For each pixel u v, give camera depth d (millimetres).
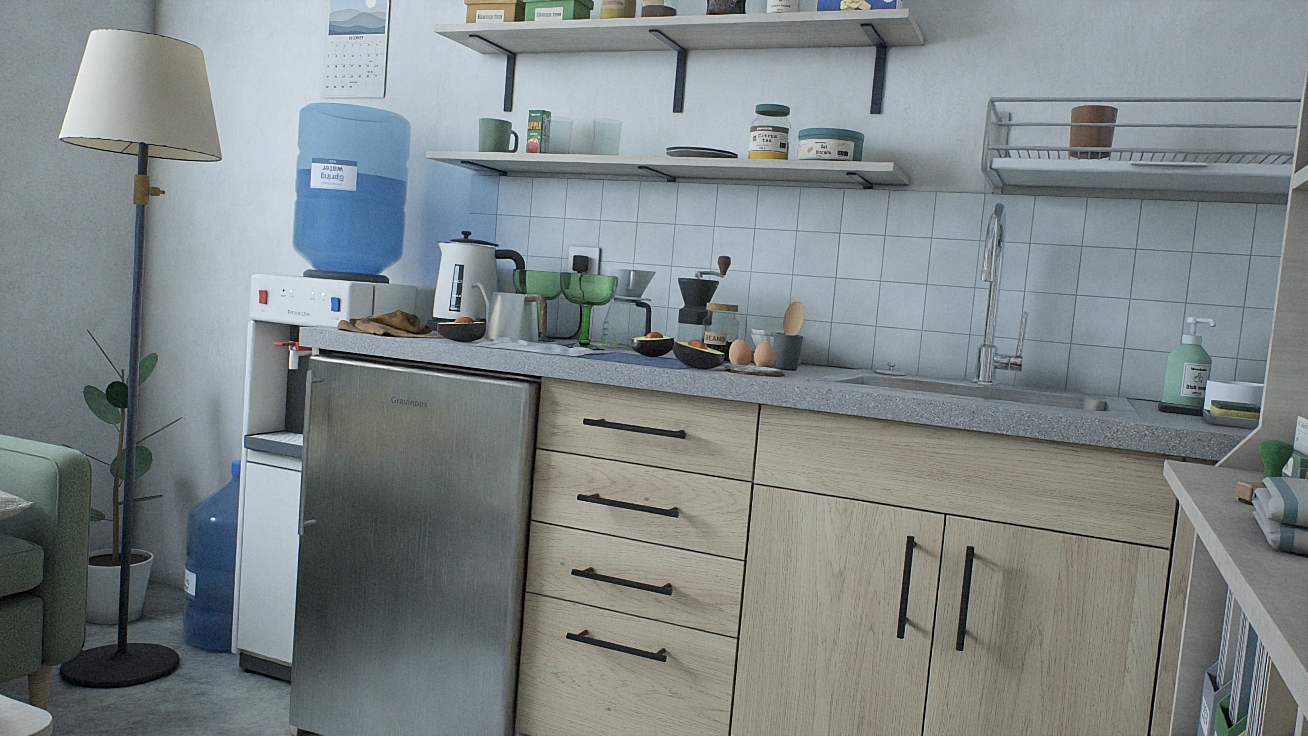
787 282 2263
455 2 2596
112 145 2456
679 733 1810
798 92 2247
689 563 1790
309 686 2098
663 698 1820
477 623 1926
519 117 2533
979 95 2095
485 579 1915
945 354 2132
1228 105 1917
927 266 2140
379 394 1998
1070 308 2032
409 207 2677
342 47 2739
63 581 2079
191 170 2984
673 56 2362
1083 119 1863
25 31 2665
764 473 1728
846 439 1669
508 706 1925
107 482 3040
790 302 2262
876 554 1656
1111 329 2003
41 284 2780
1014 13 2062
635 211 2405
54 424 2861
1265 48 1889
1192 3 1934
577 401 1867
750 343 2303
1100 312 2010
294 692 2115
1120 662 1516
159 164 3034
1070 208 2025
